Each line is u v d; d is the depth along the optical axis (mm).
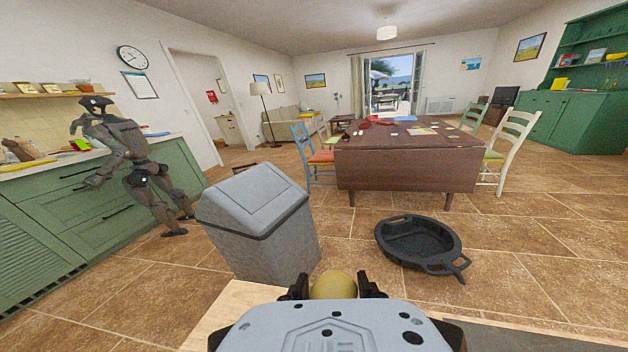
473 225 1408
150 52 2192
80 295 1150
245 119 3791
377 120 2288
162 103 2317
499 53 4589
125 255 1434
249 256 855
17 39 1379
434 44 4988
